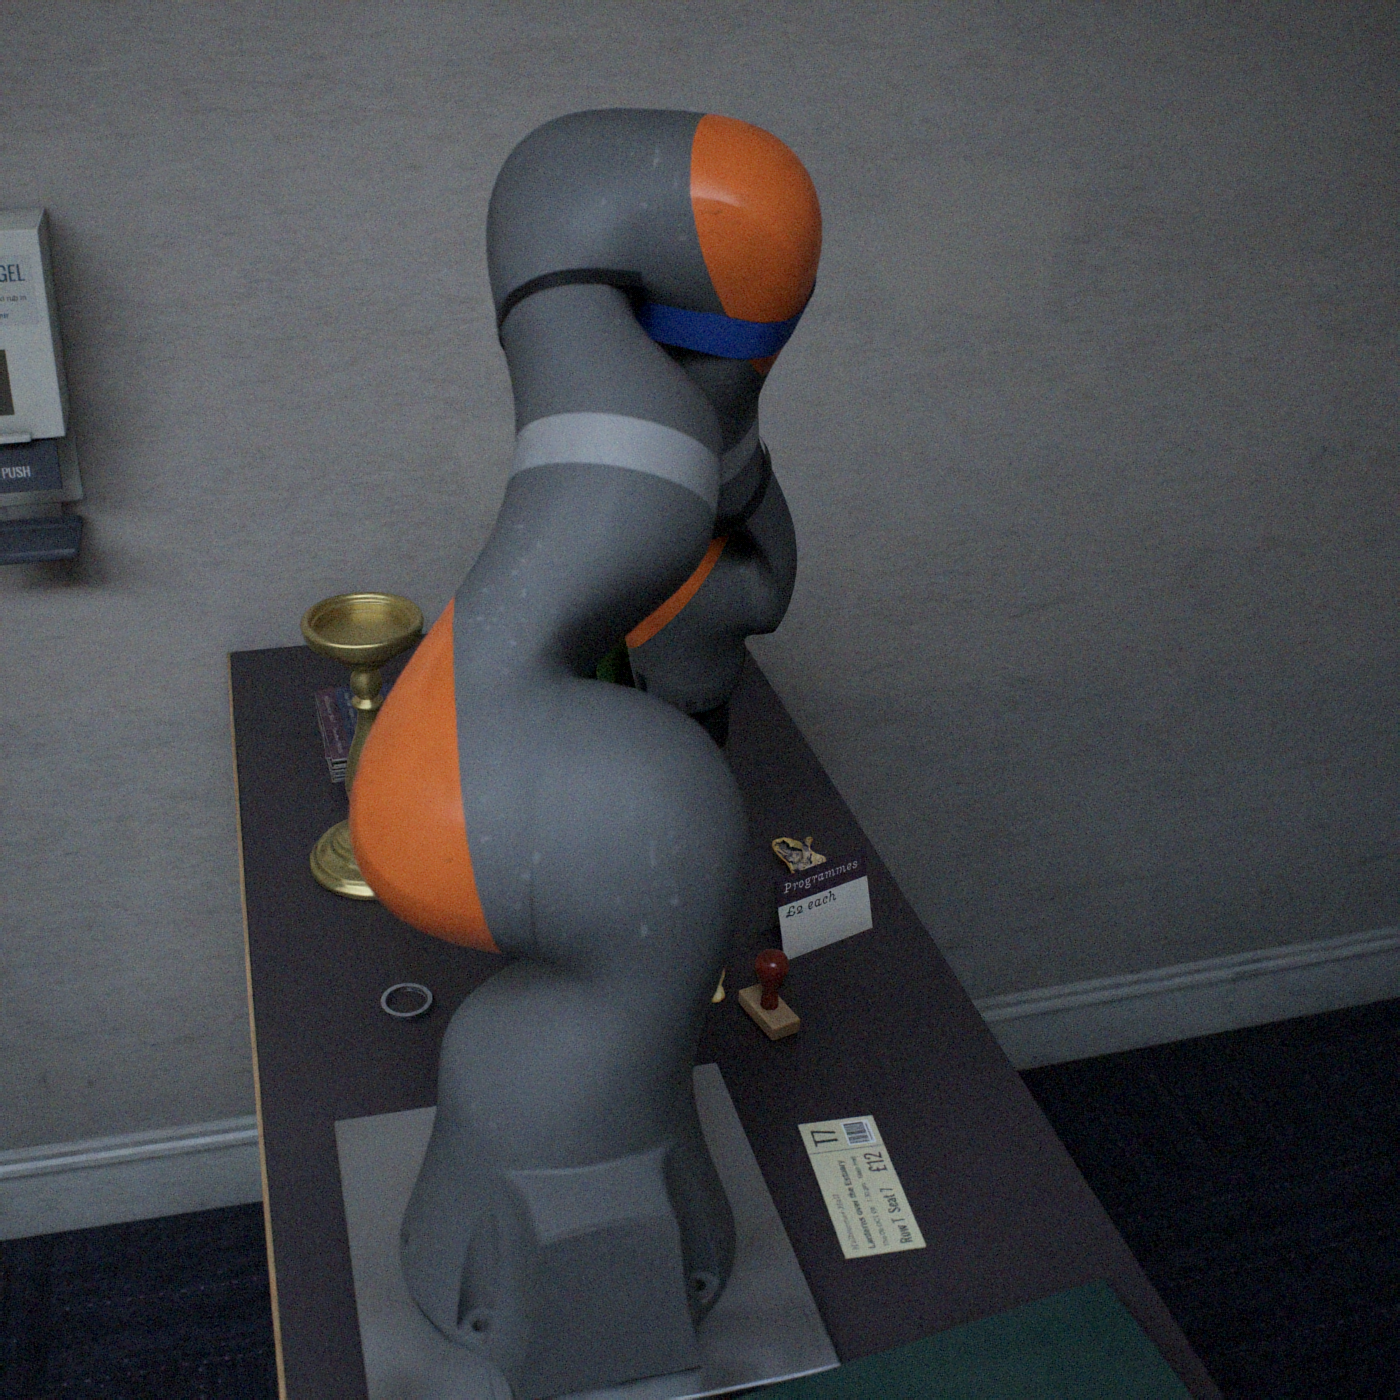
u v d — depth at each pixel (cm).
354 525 195.9
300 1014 140.4
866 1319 114.8
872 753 233.6
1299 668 249.1
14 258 161.0
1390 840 273.2
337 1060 135.6
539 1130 102.6
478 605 99.0
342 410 188.8
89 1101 224.0
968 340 207.3
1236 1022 280.7
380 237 180.8
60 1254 227.2
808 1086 135.5
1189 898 265.7
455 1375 107.4
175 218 173.6
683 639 142.2
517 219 107.6
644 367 103.5
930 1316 115.2
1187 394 220.2
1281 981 279.0
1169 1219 242.8
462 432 194.2
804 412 205.6
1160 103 199.2
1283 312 218.4
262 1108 130.5
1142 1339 111.7
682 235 106.5
